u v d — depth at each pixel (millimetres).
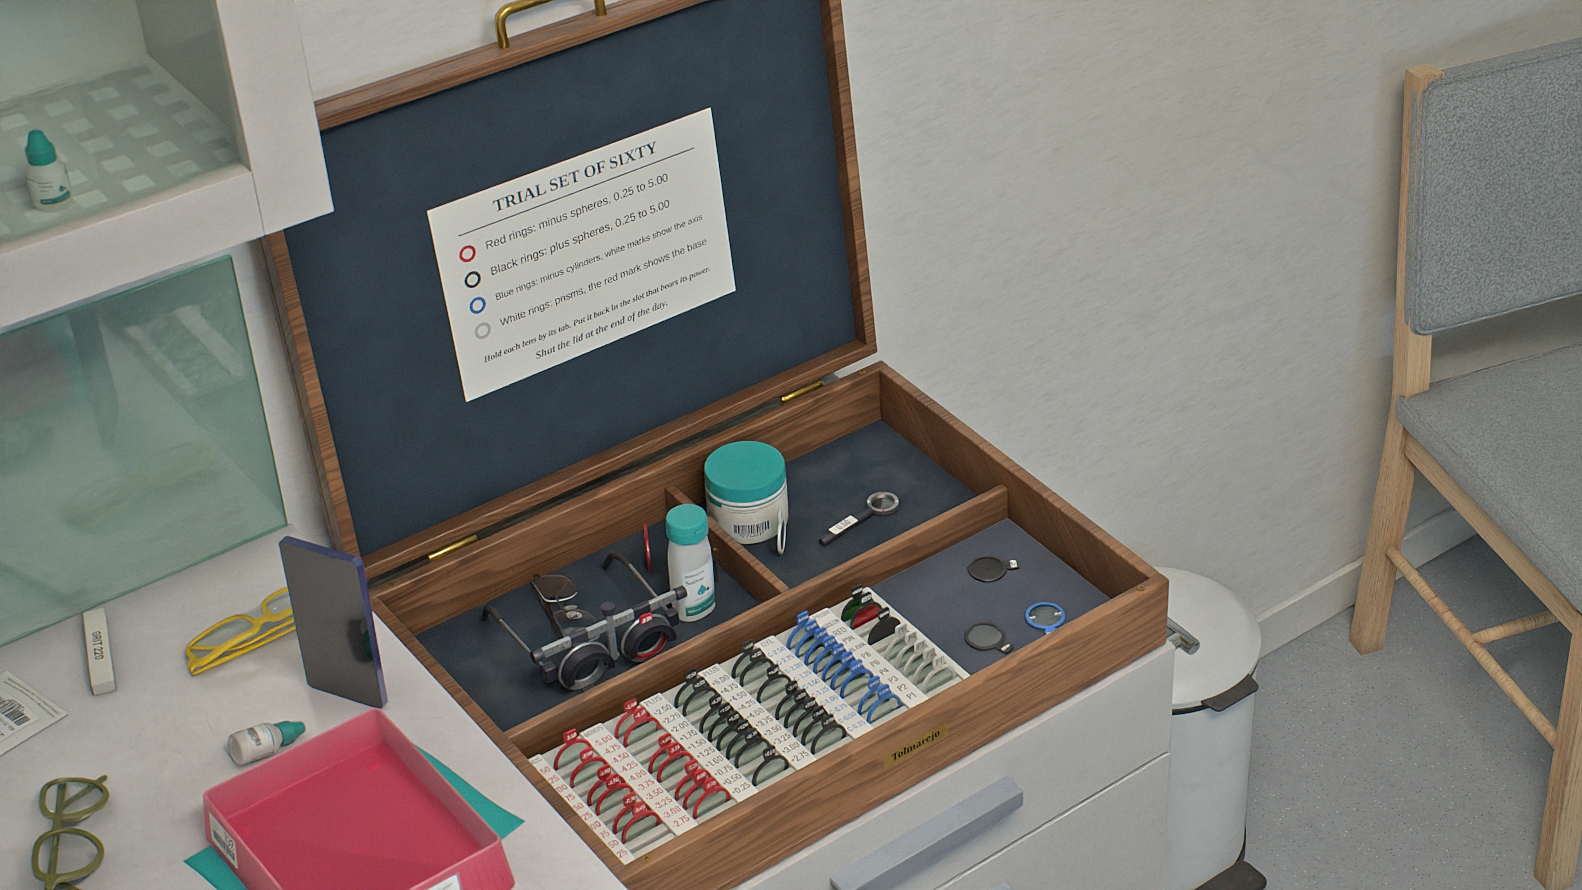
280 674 2238
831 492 2594
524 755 2271
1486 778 3421
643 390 2519
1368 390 3488
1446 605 3390
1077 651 2346
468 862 1997
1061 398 3066
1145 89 2904
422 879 2033
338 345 2283
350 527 2340
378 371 2319
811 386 2628
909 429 2654
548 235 2379
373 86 2215
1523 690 3561
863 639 2388
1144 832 2558
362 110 2190
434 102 2253
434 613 2419
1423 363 3296
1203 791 3118
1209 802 3136
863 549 2521
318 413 2274
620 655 2394
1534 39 3352
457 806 2069
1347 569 3651
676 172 2445
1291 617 3609
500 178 2324
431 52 2268
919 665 2359
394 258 2286
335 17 2191
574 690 2355
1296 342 3326
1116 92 2874
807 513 2566
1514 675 3585
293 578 2149
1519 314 3646
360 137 2220
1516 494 3139
